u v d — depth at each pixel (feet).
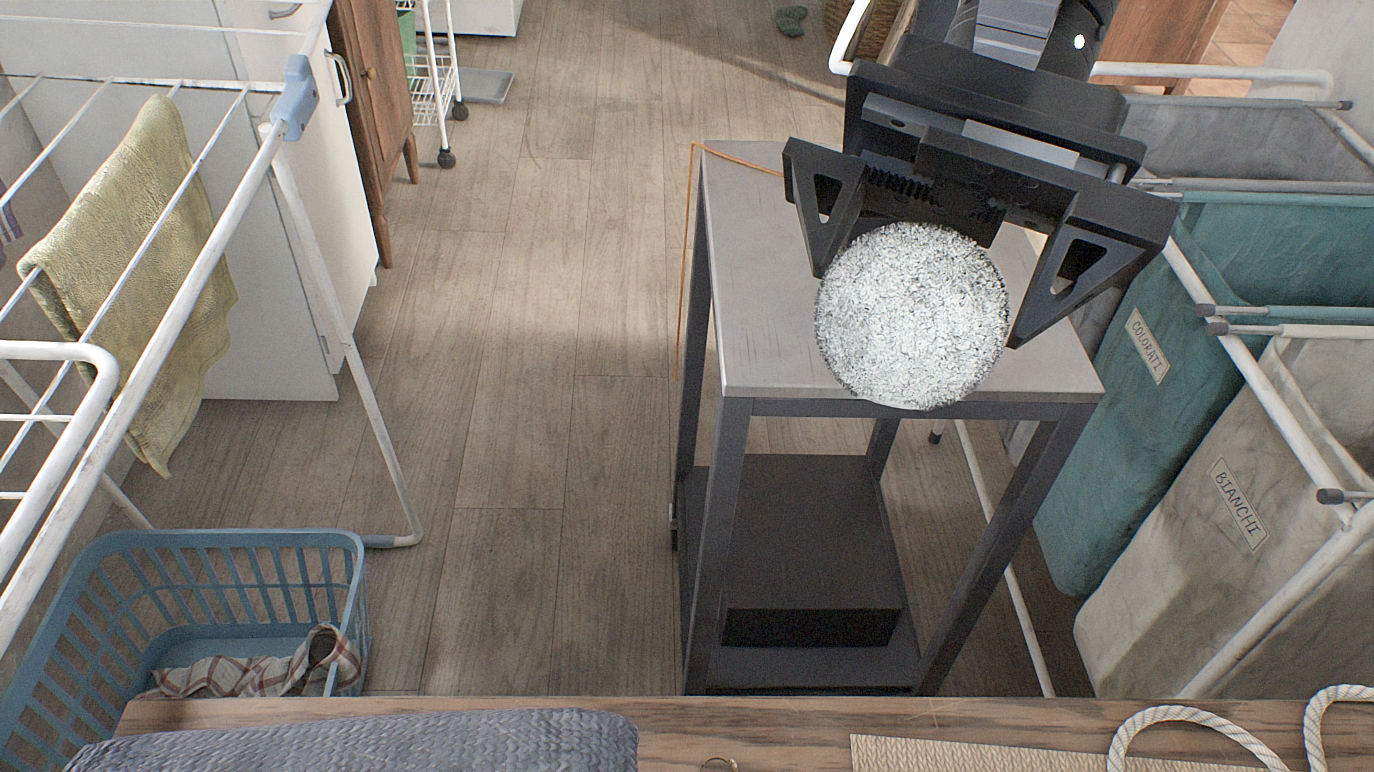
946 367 1.026
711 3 10.832
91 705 4.498
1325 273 3.975
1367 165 3.964
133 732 1.635
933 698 1.768
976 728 1.729
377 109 6.323
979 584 3.374
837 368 1.102
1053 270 1.044
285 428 5.811
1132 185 3.740
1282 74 4.241
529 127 8.594
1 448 4.402
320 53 5.383
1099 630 4.109
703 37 10.175
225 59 4.327
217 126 4.572
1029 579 5.331
